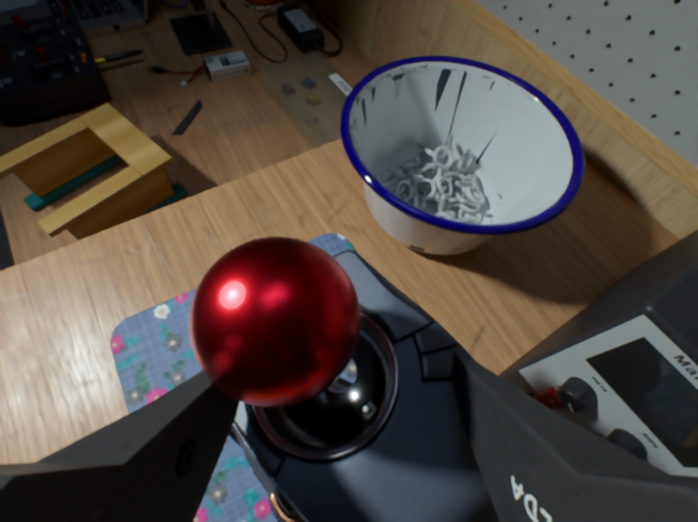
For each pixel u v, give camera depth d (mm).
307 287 81
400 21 560
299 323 78
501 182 349
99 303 289
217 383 84
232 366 78
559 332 265
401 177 334
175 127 549
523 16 401
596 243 354
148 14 681
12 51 528
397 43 587
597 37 351
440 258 333
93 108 555
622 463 68
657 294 158
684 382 153
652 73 327
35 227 451
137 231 322
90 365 266
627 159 375
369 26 627
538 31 426
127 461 67
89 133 456
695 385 150
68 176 470
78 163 469
